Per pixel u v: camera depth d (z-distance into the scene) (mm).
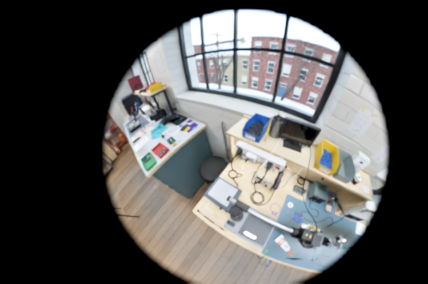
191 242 910
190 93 1004
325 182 650
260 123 597
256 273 710
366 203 334
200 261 763
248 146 529
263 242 441
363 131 321
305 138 442
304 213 563
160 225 964
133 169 1468
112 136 1612
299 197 642
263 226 503
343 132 402
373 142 306
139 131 925
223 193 591
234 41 492
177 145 788
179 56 713
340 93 318
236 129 585
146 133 893
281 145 515
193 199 1299
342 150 419
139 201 1104
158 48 522
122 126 1854
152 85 766
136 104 1178
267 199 637
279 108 730
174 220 1058
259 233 476
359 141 364
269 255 403
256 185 702
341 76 315
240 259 834
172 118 983
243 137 541
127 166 1486
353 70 204
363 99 246
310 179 722
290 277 633
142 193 1206
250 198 634
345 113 342
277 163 468
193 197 1319
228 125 863
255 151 509
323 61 357
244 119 660
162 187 1347
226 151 1154
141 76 1339
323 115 511
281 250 418
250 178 737
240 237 476
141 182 1329
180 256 753
